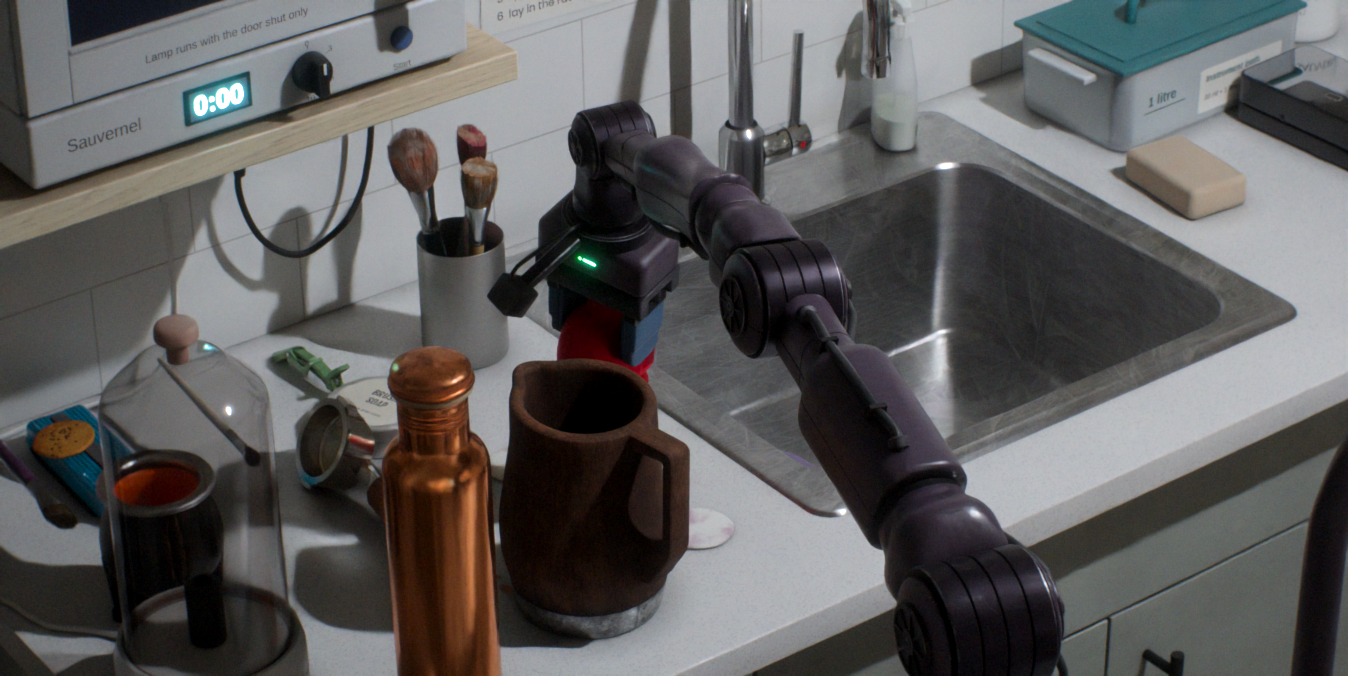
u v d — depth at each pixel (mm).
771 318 2090
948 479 1968
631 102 2378
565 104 2946
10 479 2645
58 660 2425
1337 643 2995
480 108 2889
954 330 3168
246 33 2367
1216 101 3174
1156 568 2776
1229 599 2860
